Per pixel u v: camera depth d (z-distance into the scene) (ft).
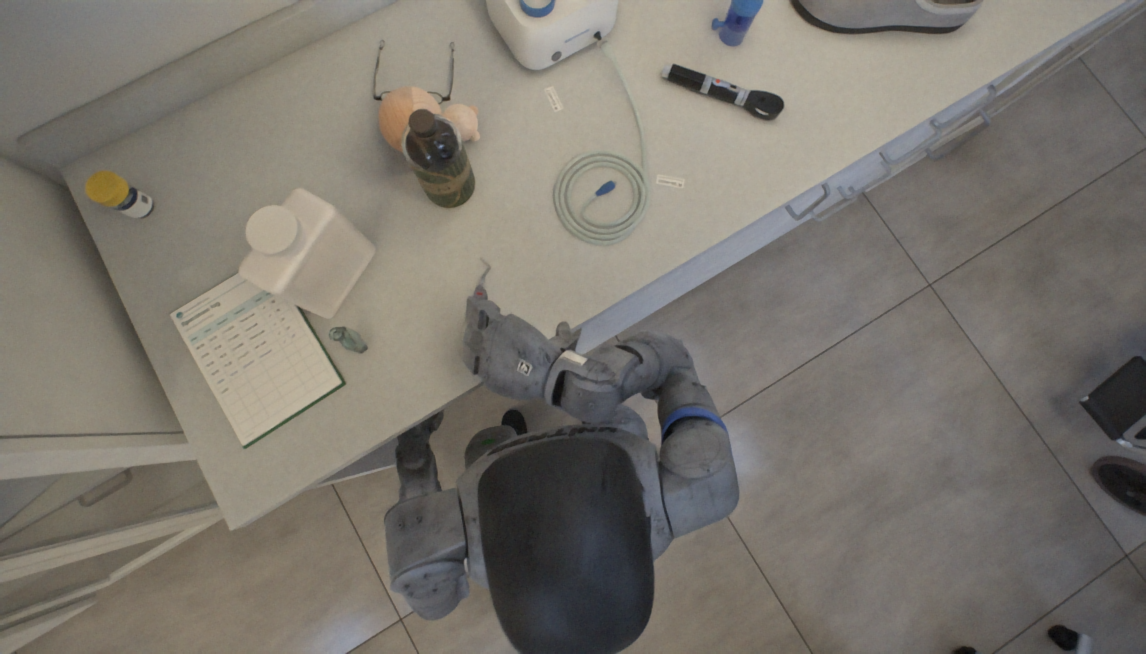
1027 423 5.423
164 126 2.667
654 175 2.663
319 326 2.506
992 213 5.809
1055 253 5.741
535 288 2.553
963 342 5.557
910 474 5.317
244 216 2.593
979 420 5.420
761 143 2.701
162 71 2.503
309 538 5.126
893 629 5.067
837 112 2.738
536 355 1.819
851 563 5.164
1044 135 5.980
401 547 1.668
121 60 2.390
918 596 5.121
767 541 5.187
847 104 2.746
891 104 2.750
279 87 2.713
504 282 2.556
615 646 1.079
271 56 2.698
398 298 2.535
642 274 2.574
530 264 2.573
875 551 5.186
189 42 2.483
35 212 2.461
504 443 1.970
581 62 2.764
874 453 5.347
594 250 2.591
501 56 2.763
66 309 2.311
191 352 2.449
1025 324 5.601
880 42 2.812
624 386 1.865
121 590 5.021
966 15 2.703
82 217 2.768
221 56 2.553
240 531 5.127
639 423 3.126
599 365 1.792
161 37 2.395
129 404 2.353
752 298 5.603
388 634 4.991
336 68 2.737
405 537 1.678
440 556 1.644
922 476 5.316
